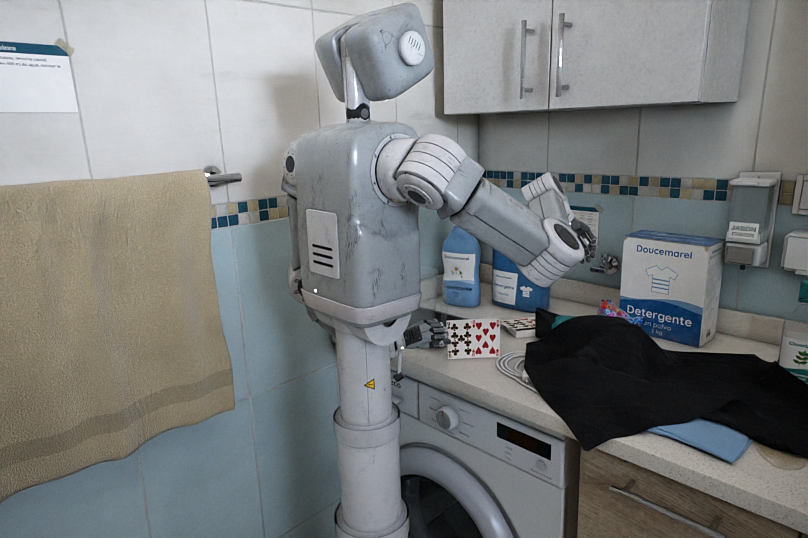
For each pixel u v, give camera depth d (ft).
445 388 4.103
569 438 3.497
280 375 4.466
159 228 3.286
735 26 3.804
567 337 4.104
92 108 3.255
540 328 4.371
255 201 4.071
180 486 4.010
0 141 2.985
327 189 2.727
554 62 4.184
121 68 3.329
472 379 3.784
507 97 4.523
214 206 3.859
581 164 5.028
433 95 5.198
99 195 3.055
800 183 3.914
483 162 5.780
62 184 2.947
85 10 3.163
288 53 4.079
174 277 3.371
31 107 3.053
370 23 2.598
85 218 3.013
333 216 2.718
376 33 2.564
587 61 4.008
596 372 3.533
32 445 3.055
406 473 4.422
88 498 3.582
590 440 3.085
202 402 3.621
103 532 3.683
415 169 2.440
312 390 4.722
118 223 3.157
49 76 3.088
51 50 3.078
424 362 4.075
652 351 3.823
